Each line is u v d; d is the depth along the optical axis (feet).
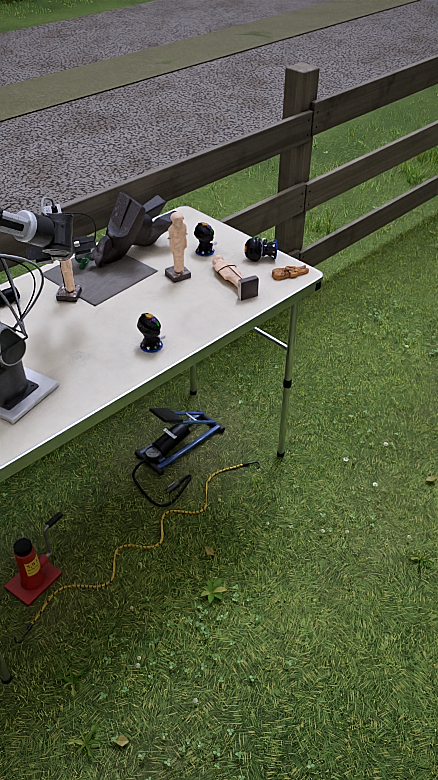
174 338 5.172
